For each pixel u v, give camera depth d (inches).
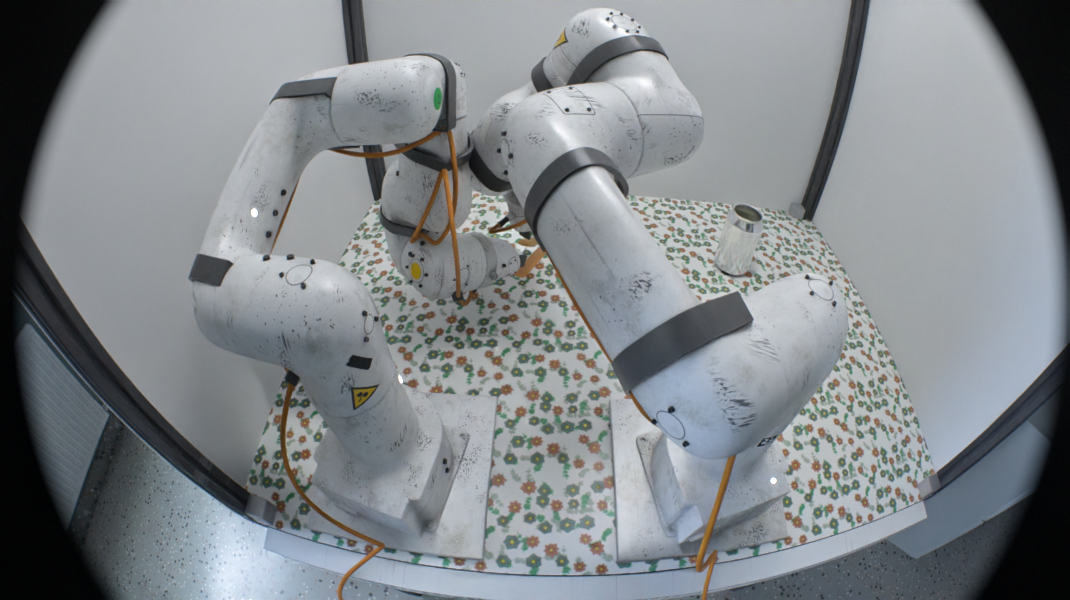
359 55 24.42
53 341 5.39
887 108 19.92
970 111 11.80
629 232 8.54
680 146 11.92
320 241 24.85
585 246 9.05
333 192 26.02
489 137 16.38
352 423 11.74
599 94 10.53
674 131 11.46
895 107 18.98
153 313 10.64
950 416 14.81
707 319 7.89
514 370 21.67
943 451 14.77
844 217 27.76
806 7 20.55
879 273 23.47
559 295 25.58
